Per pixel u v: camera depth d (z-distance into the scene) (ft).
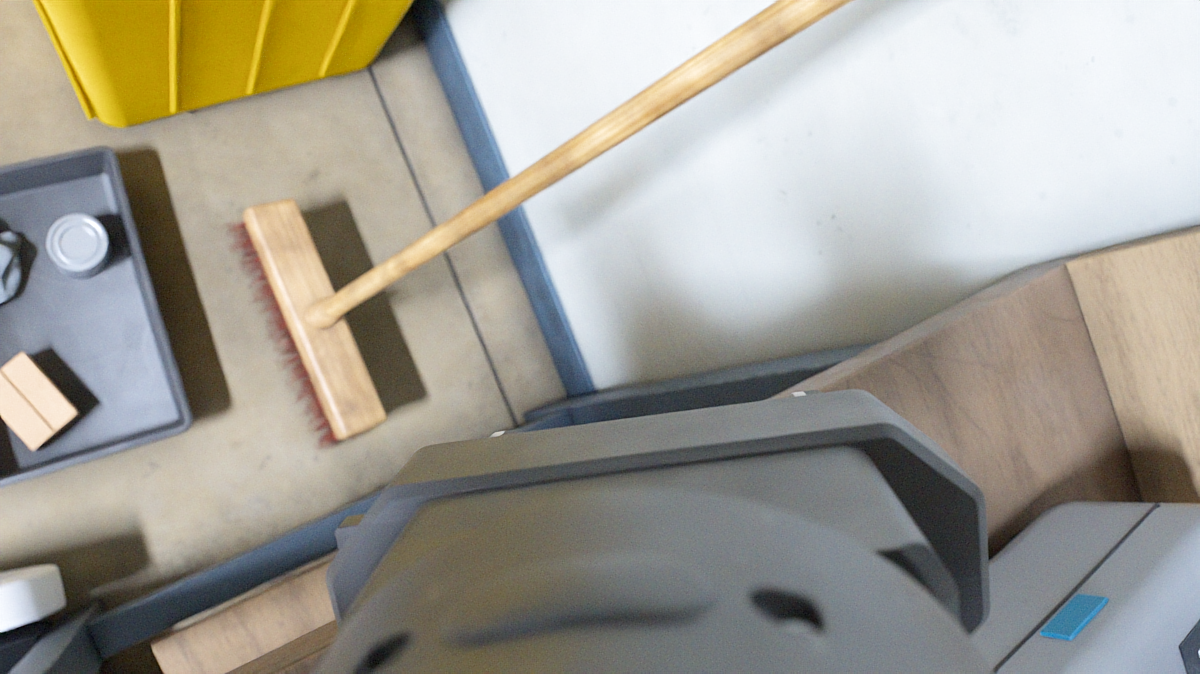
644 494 0.294
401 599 0.273
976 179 1.945
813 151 2.338
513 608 0.221
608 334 3.786
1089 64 1.627
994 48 1.787
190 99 3.587
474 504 0.477
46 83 3.473
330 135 4.004
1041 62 1.710
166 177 3.667
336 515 3.276
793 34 1.682
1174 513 1.294
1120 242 1.711
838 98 2.197
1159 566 1.188
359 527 0.508
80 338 3.442
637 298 3.448
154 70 3.124
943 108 1.948
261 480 3.710
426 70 4.248
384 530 0.502
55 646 2.498
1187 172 1.542
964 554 0.495
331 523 3.265
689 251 3.013
